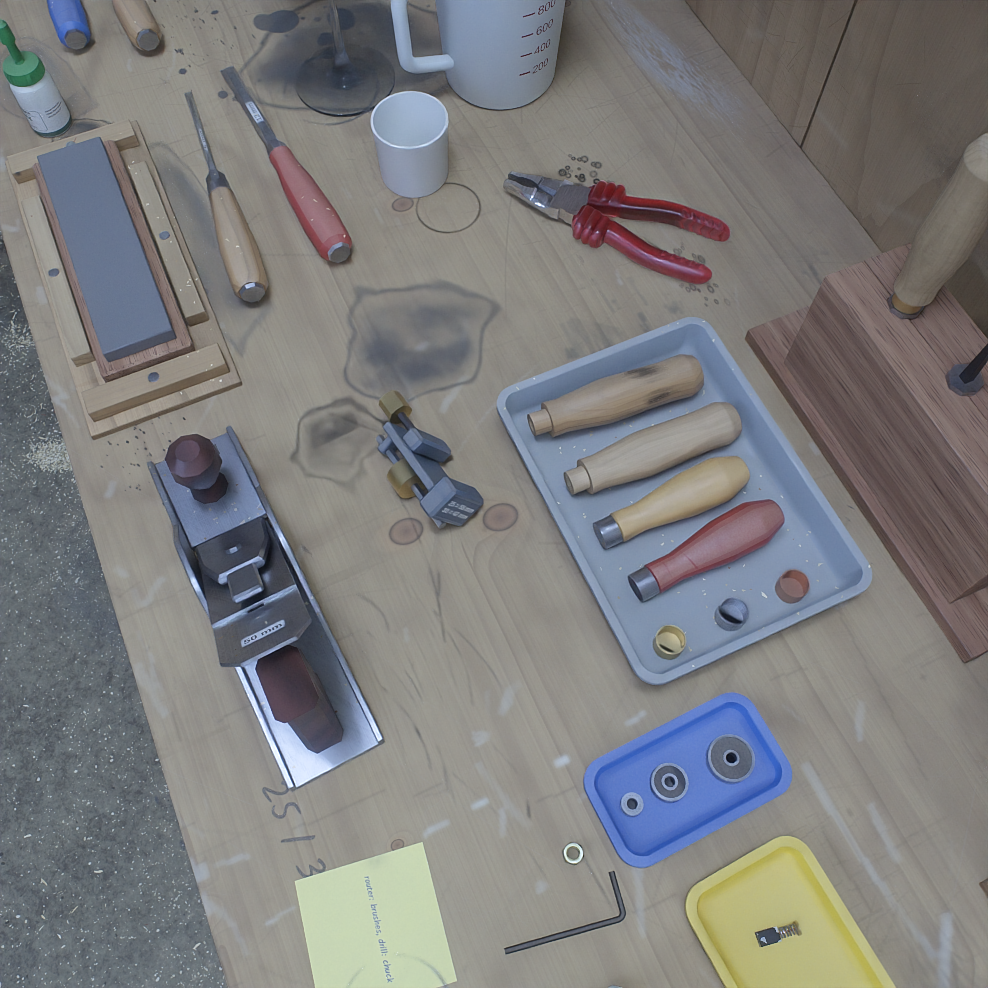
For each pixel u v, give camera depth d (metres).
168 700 0.607
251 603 0.540
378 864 0.565
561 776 0.586
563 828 0.573
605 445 0.679
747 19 0.803
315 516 0.660
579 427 0.667
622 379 0.665
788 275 0.745
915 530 0.622
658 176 0.788
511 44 0.753
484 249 0.757
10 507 1.657
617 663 0.616
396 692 0.608
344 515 0.660
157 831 1.432
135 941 1.369
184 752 0.593
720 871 0.550
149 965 1.356
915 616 0.628
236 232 0.730
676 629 0.611
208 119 0.816
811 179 0.785
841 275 0.608
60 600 1.585
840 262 0.750
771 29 0.779
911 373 0.577
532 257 0.753
